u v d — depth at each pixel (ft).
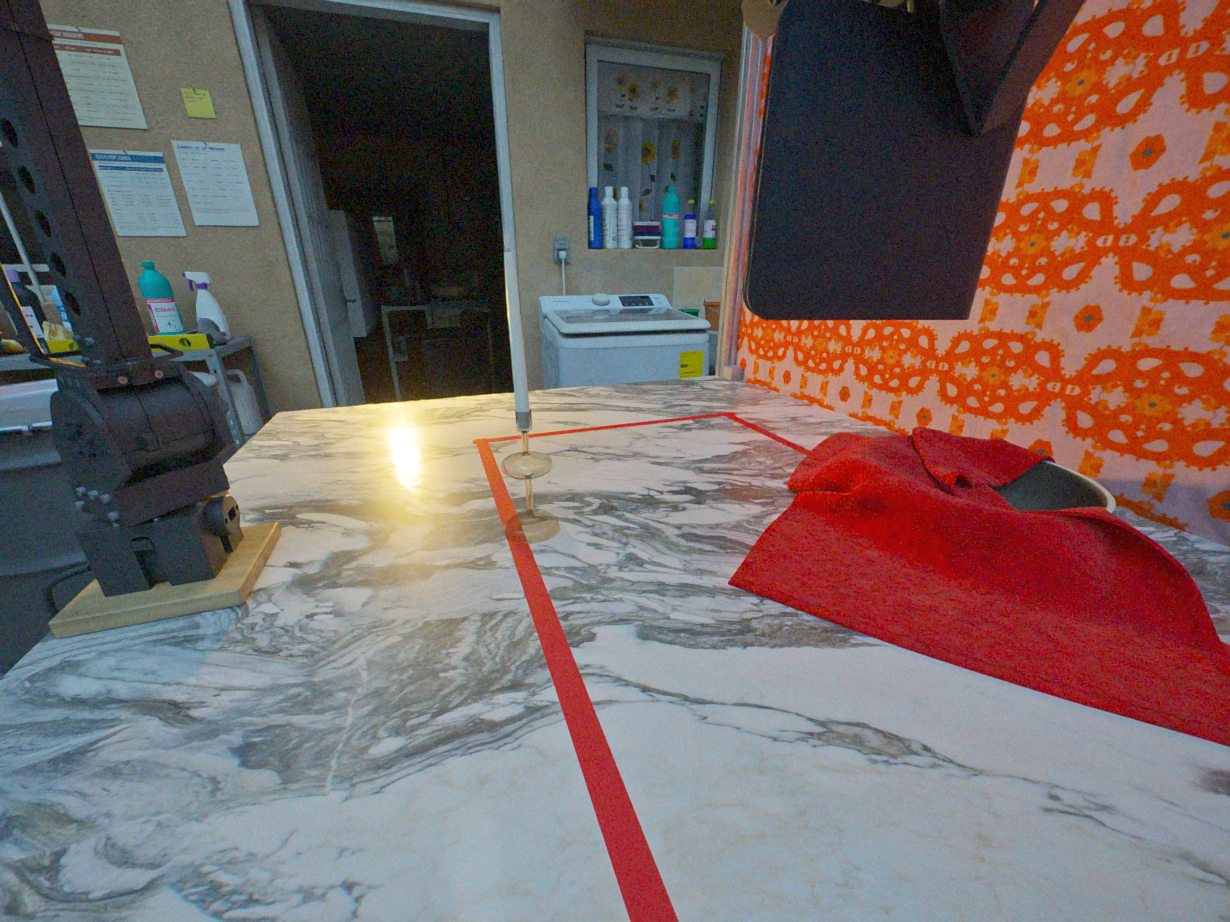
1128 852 0.826
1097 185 1.927
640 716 1.088
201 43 5.553
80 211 1.122
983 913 0.750
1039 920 0.741
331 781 0.954
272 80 6.241
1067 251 2.044
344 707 1.116
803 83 0.492
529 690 1.158
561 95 6.835
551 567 1.636
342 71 10.992
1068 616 1.366
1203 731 1.026
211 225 6.154
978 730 1.047
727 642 1.301
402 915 0.754
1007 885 0.784
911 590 1.484
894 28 0.503
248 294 6.529
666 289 8.332
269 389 7.007
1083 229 1.985
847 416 3.270
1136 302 1.864
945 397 2.622
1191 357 1.746
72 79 5.335
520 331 1.583
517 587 1.535
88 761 0.997
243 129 5.925
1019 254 2.210
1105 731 1.042
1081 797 0.913
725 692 1.147
